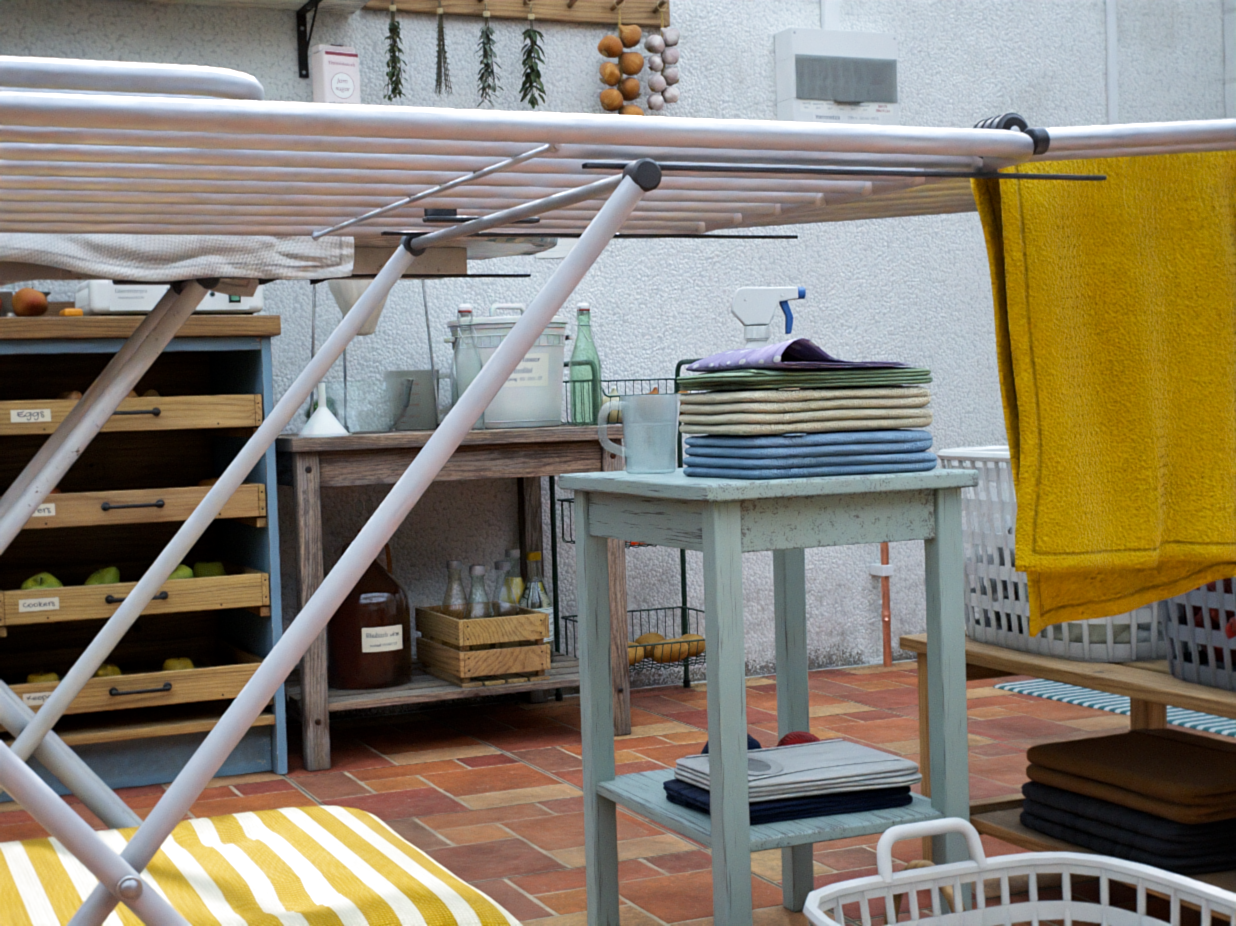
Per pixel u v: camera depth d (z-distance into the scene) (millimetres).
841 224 4617
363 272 2011
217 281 1913
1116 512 1340
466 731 3910
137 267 1755
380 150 1036
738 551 2001
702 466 2144
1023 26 4833
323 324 4071
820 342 4600
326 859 1222
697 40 4438
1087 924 2382
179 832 1325
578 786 3323
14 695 2002
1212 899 1650
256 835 1321
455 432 1029
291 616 4056
